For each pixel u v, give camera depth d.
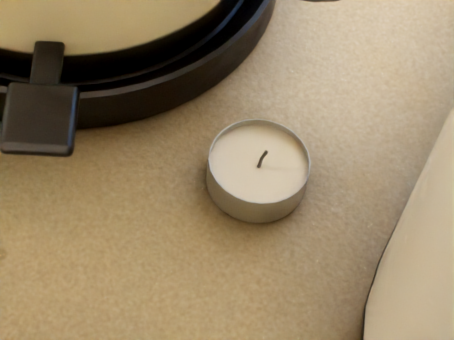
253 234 0.389
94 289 0.371
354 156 0.413
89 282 0.373
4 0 0.366
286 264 0.384
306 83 0.431
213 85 0.423
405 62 0.442
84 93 0.391
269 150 0.397
